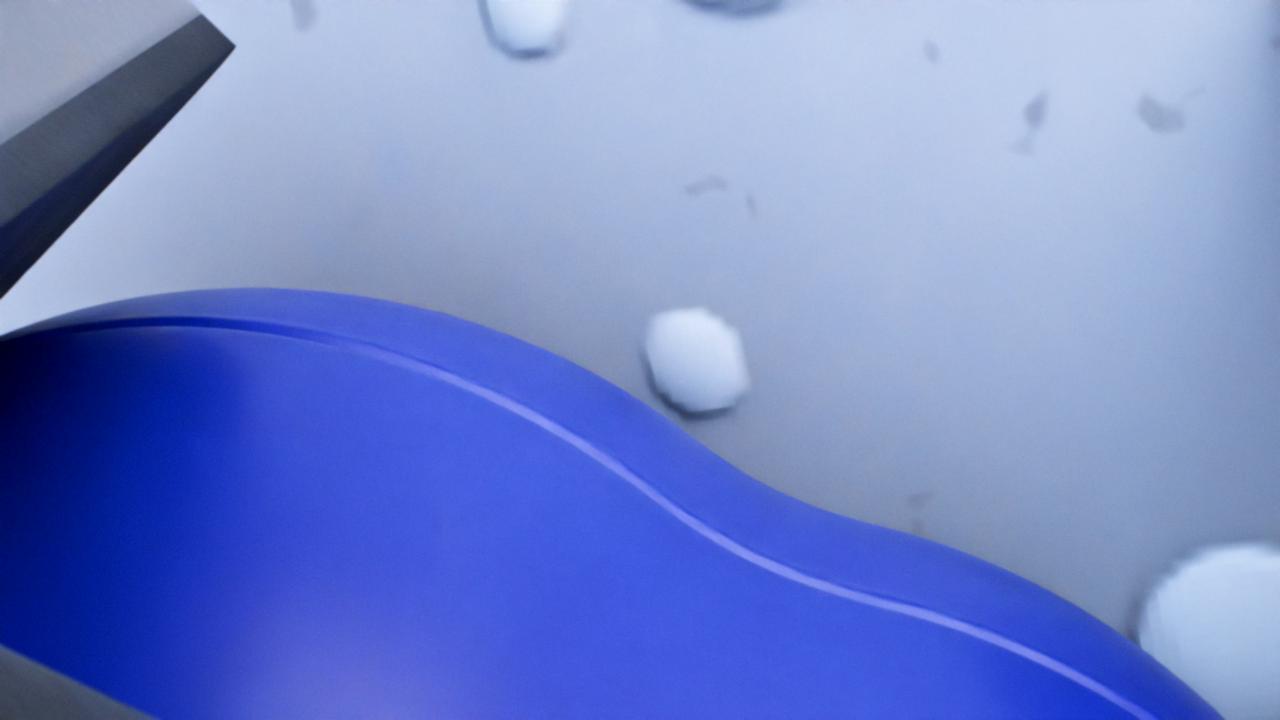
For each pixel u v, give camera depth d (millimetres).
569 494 80
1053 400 104
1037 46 98
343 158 107
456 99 104
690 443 90
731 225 104
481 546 77
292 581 75
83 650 73
